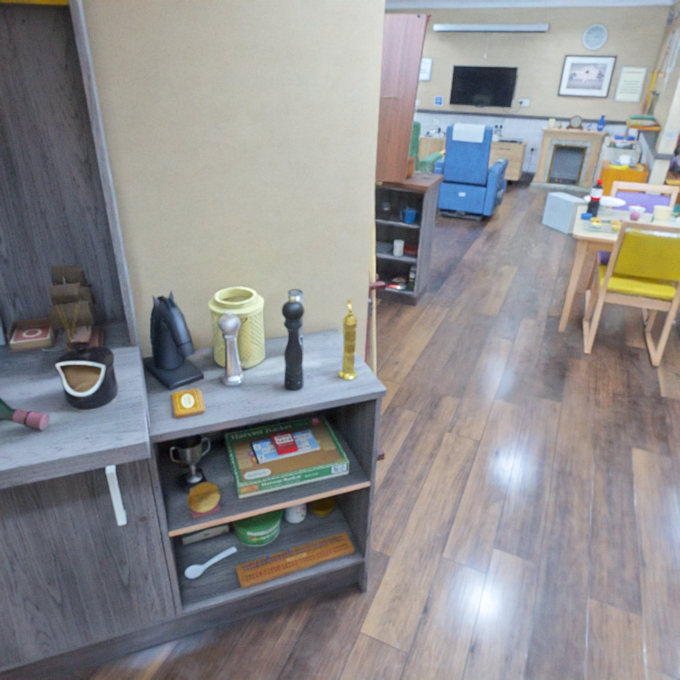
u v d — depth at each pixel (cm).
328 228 168.7
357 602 192.1
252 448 173.3
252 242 162.1
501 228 616.7
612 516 230.6
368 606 190.8
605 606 192.6
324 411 197.7
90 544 142.6
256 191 155.5
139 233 149.4
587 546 216.2
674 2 670.5
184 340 143.1
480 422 288.2
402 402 303.5
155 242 152.1
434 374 330.8
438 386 318.9
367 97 154.3
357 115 155.7
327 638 180.1
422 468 255.2
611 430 284.2
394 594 195.3
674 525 226.8
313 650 176.4
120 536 144.9
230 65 138.4
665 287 342.2
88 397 114.7
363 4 142.8
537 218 658.3
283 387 152.5
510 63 793.4
